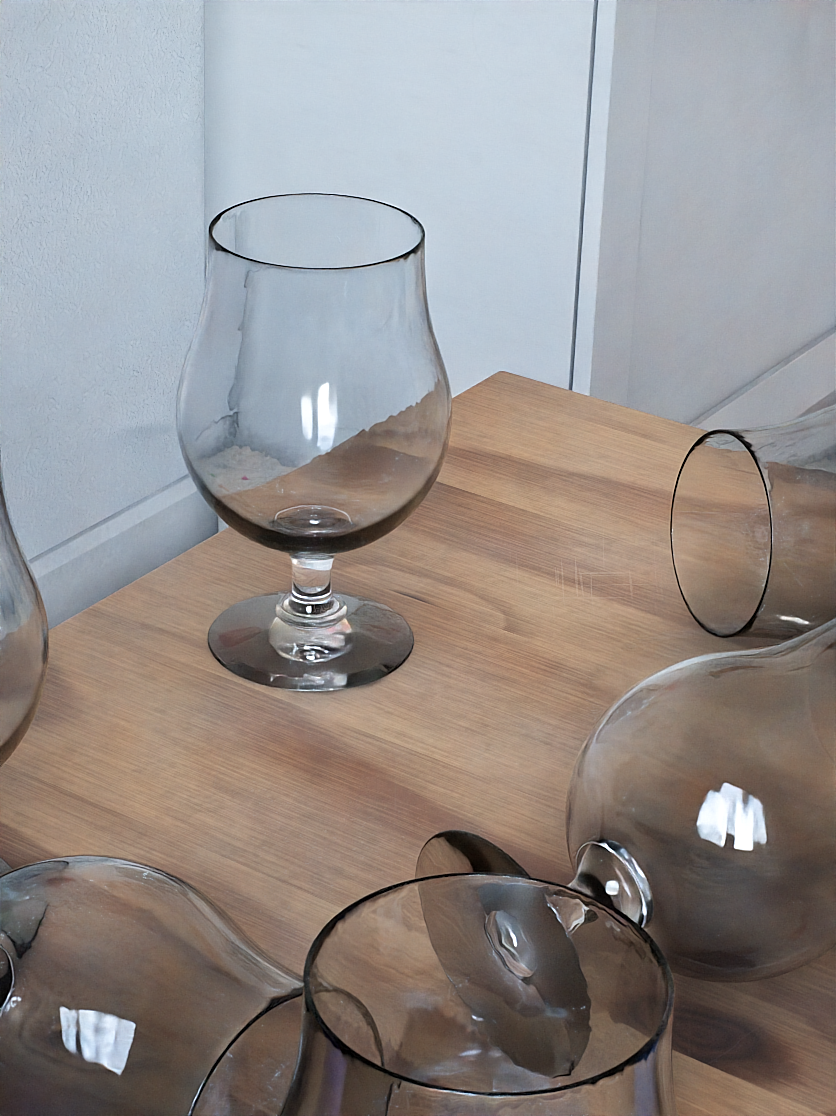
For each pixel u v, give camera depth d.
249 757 0.841
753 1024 0.726
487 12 2.207
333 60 2.317
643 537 0.988
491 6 2.203
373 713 0.867
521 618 0.929
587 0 2.147
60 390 2.370
